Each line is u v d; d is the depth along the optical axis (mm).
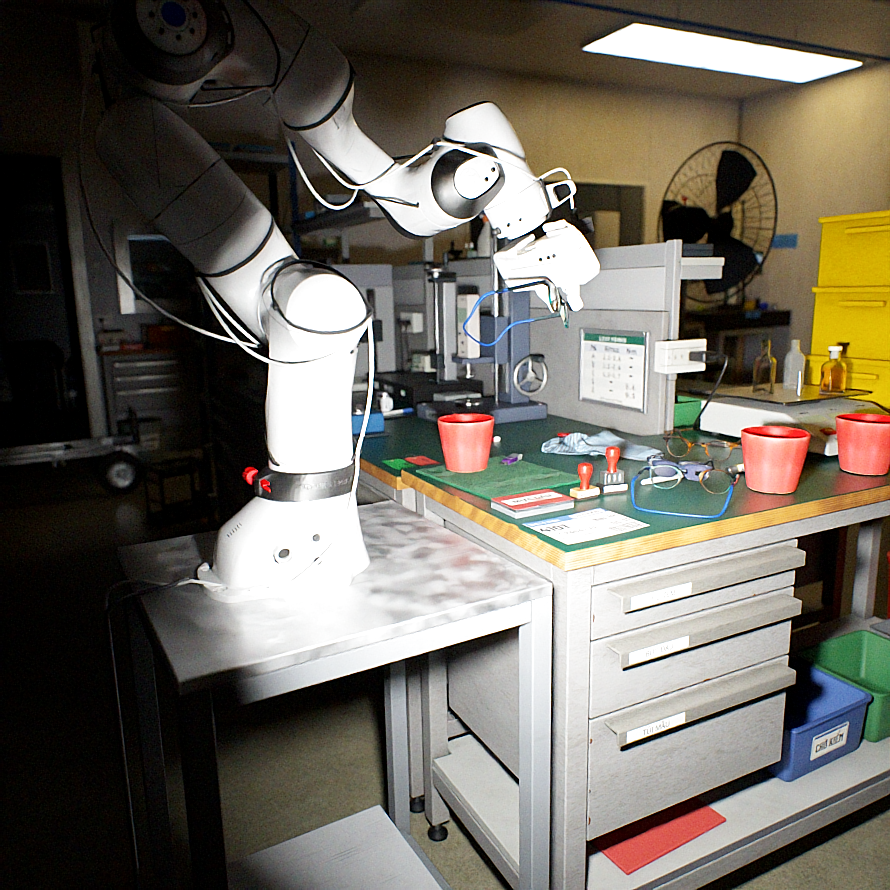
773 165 7135
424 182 995
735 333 6914
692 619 1144
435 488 1327
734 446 1445
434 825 1568
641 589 1053
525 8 4736
